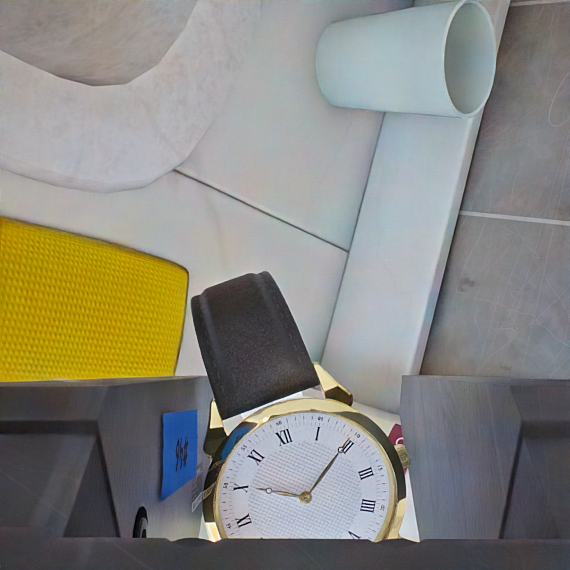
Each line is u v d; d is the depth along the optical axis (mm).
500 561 57
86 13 429
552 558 57
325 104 488
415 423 144
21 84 315
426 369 493
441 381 116
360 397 496
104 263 364
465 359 478
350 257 527
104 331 366
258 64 435
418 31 423
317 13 469
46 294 337
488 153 503
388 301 500
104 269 364
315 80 477
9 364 327
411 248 499
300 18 457
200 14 387
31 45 424
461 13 449
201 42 387
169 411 112
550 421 72
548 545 58
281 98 454
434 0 536
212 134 415
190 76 384
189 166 405
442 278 496
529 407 74
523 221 477
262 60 437
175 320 405
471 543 59
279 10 442
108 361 371
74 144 339
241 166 436
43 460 72
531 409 74
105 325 366
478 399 91
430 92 427
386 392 485
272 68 445
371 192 529
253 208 450
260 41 434
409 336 485
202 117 396
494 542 59
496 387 82
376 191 527
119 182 362
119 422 82
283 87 454
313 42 470
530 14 508
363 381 497
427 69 420
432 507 125
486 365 469
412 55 424
